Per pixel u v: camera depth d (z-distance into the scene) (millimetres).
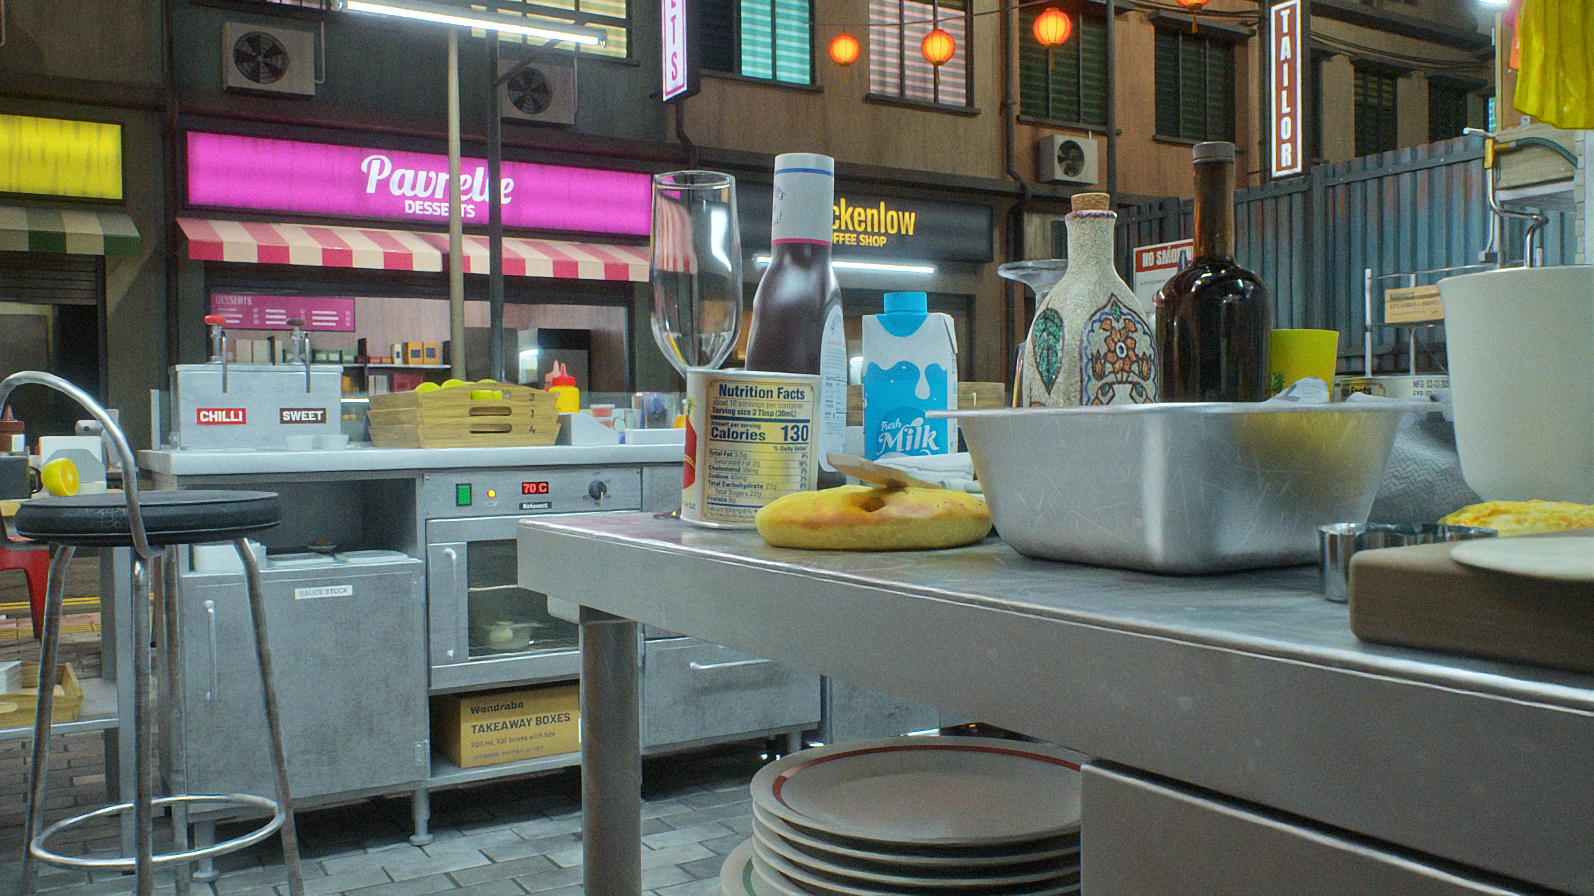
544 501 2909
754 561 596
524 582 862
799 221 874
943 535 621
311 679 2658
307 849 2814
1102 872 412
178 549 2549
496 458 2832
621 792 845
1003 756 857
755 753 3599
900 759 863
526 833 2906
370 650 2717
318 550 2911
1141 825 398
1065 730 423
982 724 3918
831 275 882
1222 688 367
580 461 2931
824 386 855
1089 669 413
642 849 2784
